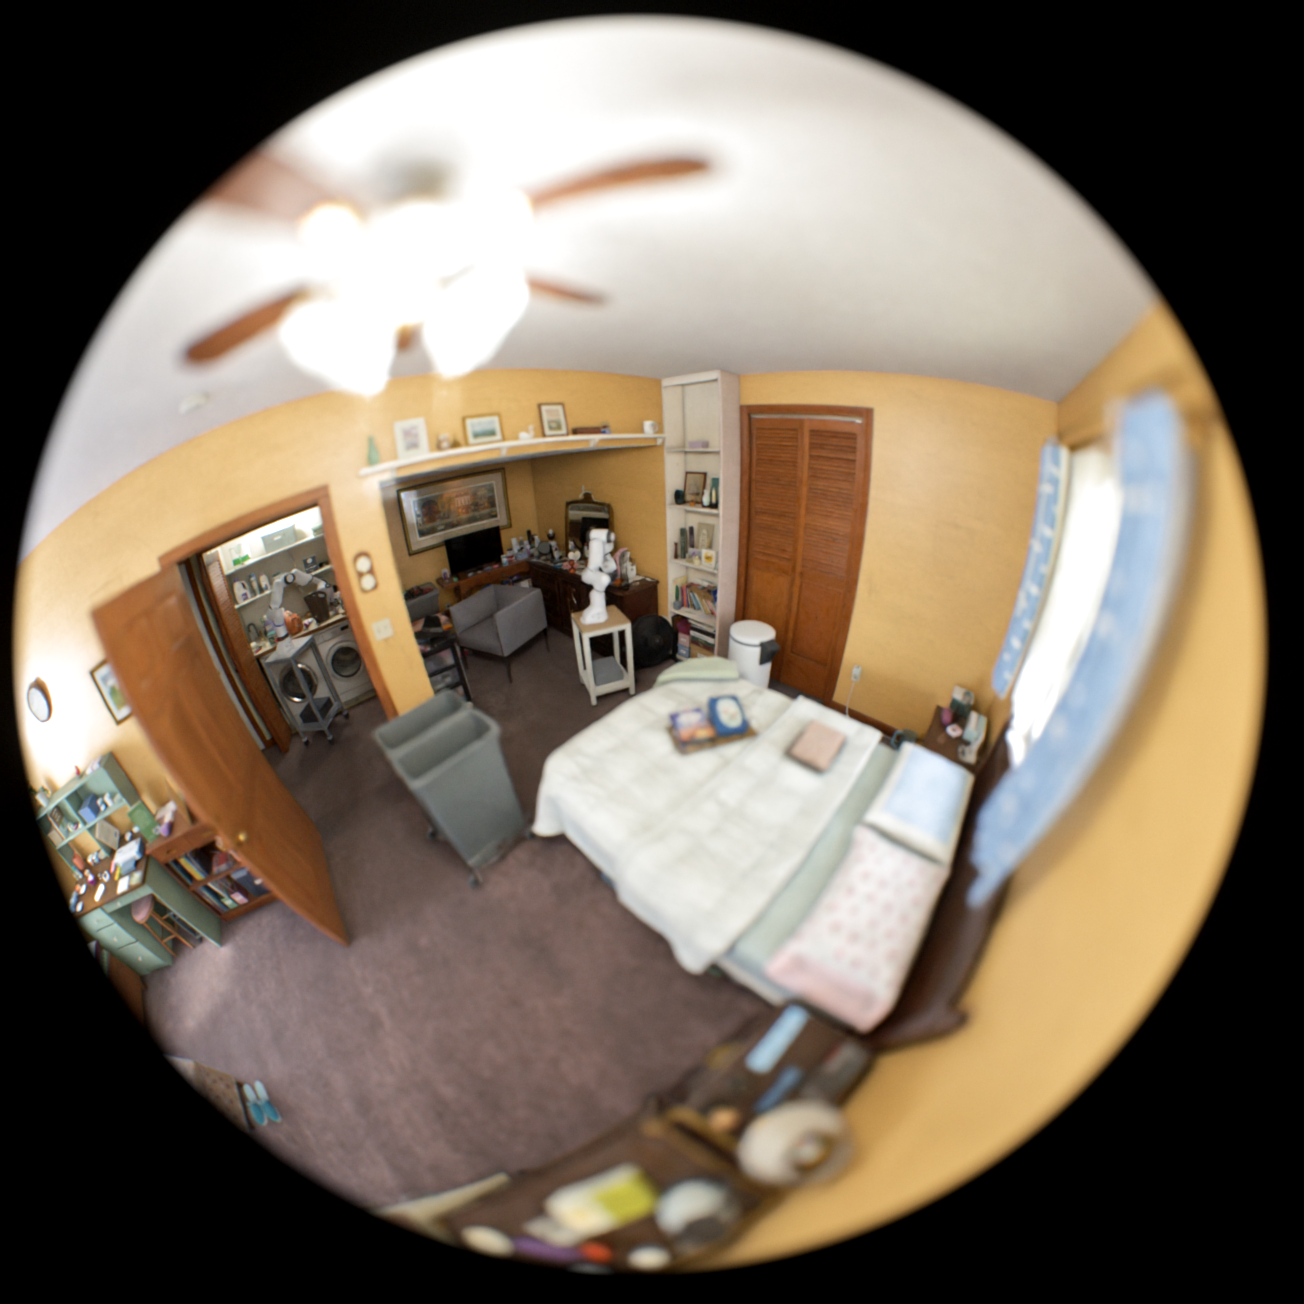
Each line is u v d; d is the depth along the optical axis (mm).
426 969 1223
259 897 1191
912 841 1125
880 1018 608
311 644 2841
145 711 481
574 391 2225
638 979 1293
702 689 2305
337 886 1524
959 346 891
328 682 3068
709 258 718
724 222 517
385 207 200
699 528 3302
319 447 1312
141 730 444
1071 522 766
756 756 1724
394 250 280
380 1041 792
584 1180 220
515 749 2737
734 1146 308
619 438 2623
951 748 1588
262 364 619
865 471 2062
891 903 889
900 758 1501
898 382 1626
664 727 2000
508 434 2052
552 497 4465
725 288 929
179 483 759
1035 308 351
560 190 247
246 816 973
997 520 1511
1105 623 348
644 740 1925
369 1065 649
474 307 410
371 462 1503
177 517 809
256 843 948
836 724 1860
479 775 1604
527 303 980
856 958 773
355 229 187
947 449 1593
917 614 2150
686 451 3089
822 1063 530
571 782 1706
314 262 318
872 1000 667
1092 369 403
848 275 668
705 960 1042
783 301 979
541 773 2520
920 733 2362
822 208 380
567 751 1905
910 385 1579
